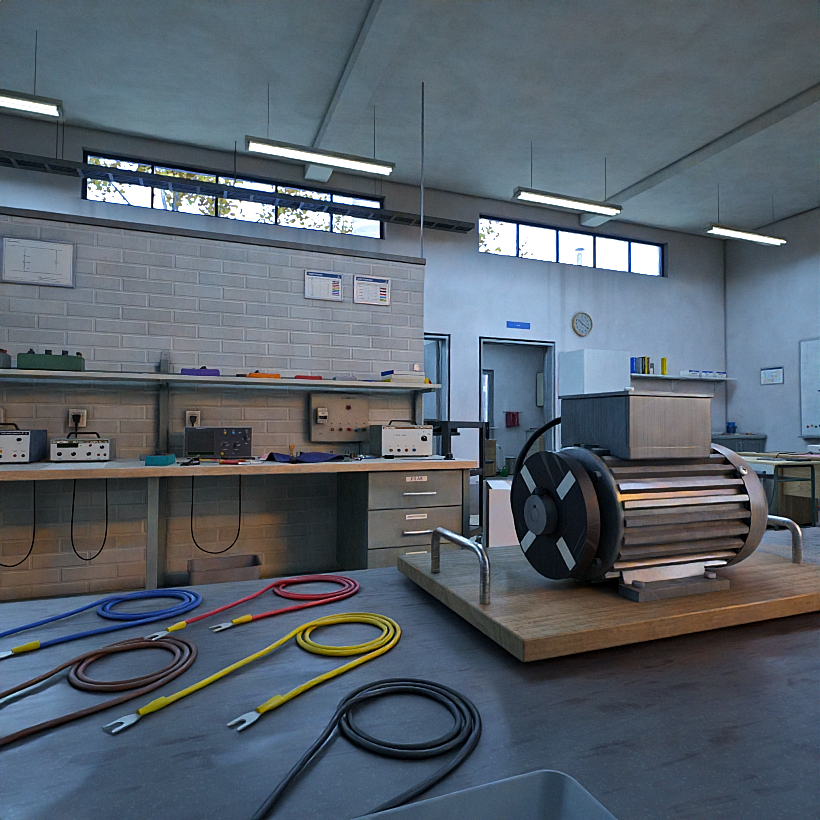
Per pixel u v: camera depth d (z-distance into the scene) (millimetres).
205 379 2768
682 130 5165
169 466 2325
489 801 233
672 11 3681
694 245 7969
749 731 334
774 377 7438
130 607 551
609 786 282
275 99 4708
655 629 454
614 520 496
